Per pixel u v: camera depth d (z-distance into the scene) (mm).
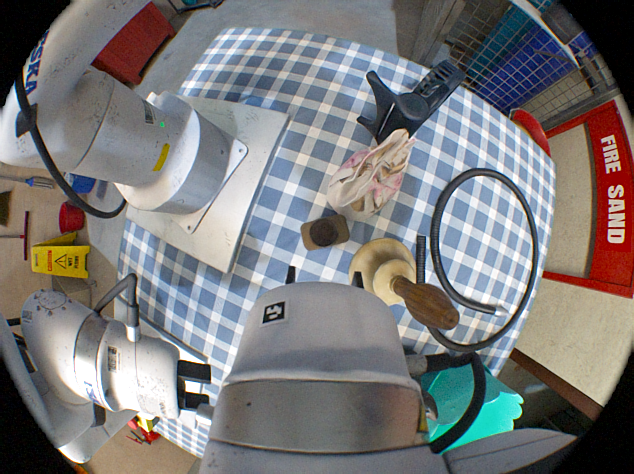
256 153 252
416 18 1015
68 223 978
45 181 701
